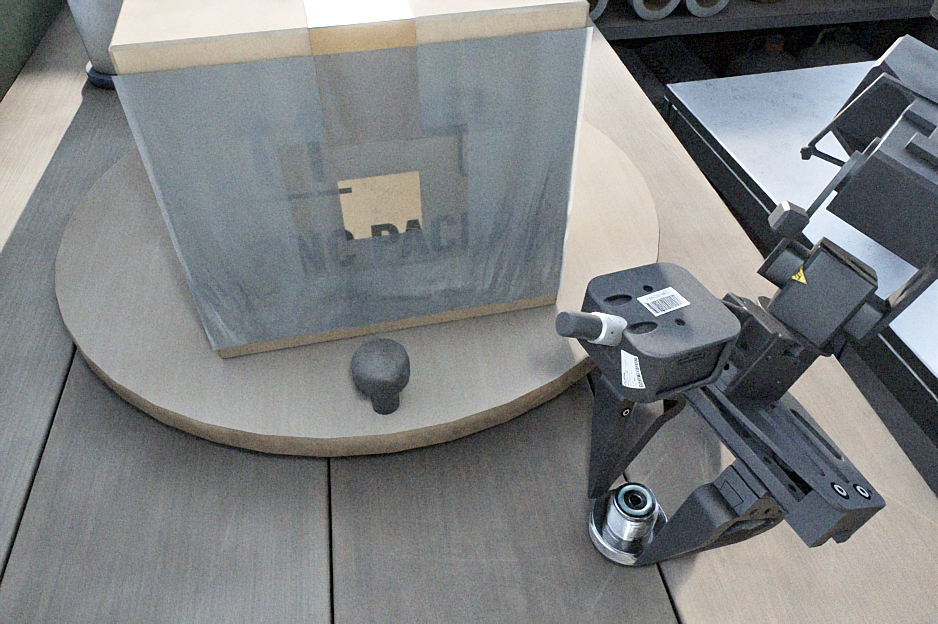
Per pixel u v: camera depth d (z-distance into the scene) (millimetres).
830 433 459
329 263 409
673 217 628
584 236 533
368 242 405
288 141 352
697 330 257
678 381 265
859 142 342
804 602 380
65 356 511
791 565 395
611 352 263
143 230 540
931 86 313
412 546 404
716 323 261
